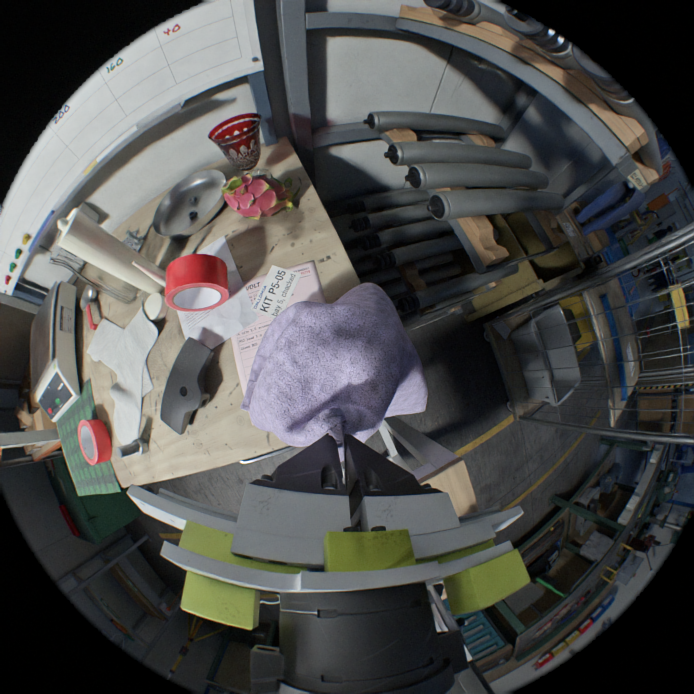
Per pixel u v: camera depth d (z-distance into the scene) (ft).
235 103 0.765
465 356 4.183
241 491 3.606
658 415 2.758
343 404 0.559
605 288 1.703
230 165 1.133
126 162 0.657
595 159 1.541
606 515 2.647
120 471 0.834
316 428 0.459
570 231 2.996
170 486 3.457
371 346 0.541
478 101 1.064
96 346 0.890
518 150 1.798
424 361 4.121
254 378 0.834
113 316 0.957
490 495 3.852
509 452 3.995
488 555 0.188
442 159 1.046
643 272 4.707
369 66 0.732
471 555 0.192
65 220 0.259
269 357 0.547
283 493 0.251
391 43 0.509
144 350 0.940
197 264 0.743
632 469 4.165
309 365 0.539
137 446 0.811
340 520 0.233
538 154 1.827
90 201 0.654
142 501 0.175
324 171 1.812
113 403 0.893
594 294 1.654
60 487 1.243
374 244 2.041
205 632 2.171
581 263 2.437
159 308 0.924
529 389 3.519
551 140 1.442
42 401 0.589
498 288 3.118
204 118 0.759
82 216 0.329
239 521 0.196
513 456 3.988
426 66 0.722
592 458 4.096
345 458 0.443
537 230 1.311
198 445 0.920
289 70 0.588
